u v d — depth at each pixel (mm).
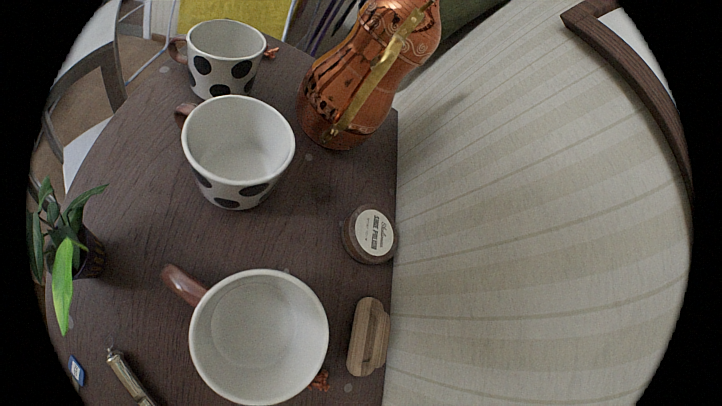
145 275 129
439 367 173
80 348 61
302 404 163
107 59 177
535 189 153
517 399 104
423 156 309
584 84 118
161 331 122
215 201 168
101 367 71
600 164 105
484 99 232
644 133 67
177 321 133
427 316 209
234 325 154
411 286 245
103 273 104
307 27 902
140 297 121
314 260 223
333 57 184
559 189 134
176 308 137
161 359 113
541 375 99
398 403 190
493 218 183
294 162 247
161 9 620
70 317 65
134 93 150
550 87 152
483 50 252
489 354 140
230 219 187
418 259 251
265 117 179
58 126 343
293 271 206
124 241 124
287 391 112
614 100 91
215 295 116
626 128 83
